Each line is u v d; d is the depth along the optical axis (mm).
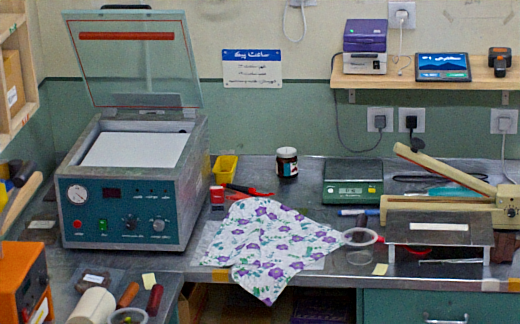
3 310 2480
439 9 3486
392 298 3139
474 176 3535
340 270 3146
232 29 3600
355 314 3590
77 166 3244
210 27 3607
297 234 3337
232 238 3330
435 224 3228
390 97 3626
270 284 3139
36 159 3677
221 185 3654
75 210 3243
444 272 3114
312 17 3550
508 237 3247
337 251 3245
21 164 2988
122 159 3366
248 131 3740
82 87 3753
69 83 3753
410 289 3120
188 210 3303
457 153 3676
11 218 2840
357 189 3526
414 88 3350
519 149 3642
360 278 3112
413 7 3480
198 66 3668
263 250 3256
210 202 3493
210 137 3767
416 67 3417
